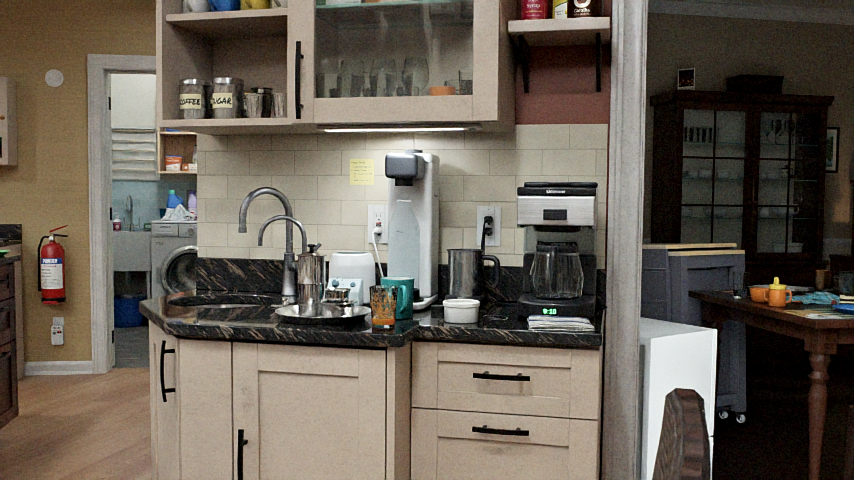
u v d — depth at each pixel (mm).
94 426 4149
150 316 2057
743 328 4075
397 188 2180
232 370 1862
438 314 2031
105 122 5359
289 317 1857
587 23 2016
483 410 1862
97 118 5285
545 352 1821
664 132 5755
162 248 7081
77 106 5271
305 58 2067
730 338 4111
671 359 2641
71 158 5285
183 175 7816
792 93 6146
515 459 1859
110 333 5462
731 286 4099
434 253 2222
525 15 2164
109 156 5480
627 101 2195
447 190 2331
